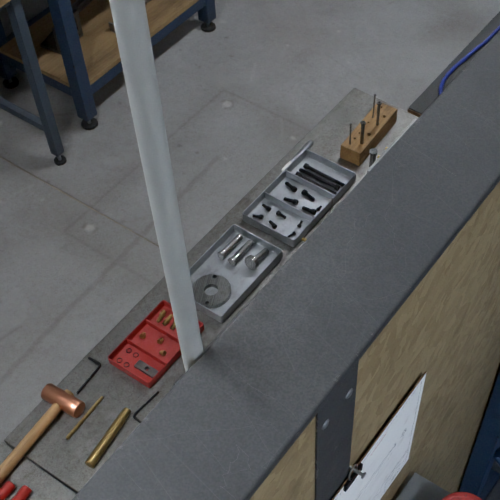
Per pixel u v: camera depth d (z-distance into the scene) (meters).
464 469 1.844
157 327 2.171
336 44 4.057
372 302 0.747
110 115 3.749
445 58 4.032
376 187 0.819
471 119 0.874
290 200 2.421
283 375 0.705
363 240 0.783
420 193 0.817
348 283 0.757
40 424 2.000
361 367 0.759
